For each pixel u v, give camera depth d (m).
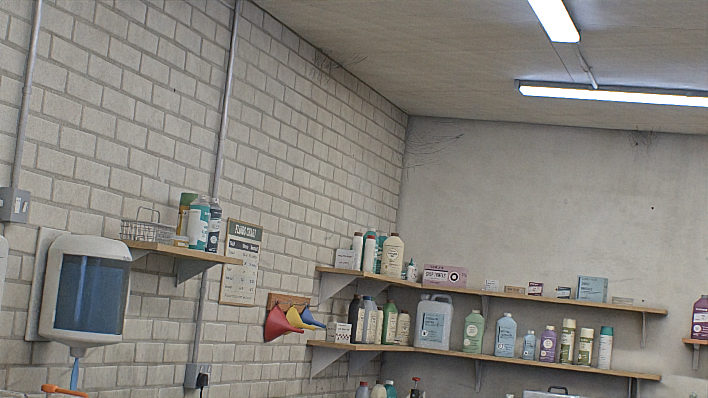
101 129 4.039
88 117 3.954
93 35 3.939
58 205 3.833
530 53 5.507
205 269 4.642
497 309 7.283
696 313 6.896
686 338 6.833
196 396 4.929
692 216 7.064
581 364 6.989
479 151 7.401
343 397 6.771
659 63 5.419
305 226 5.969
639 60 5.405
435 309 7.175
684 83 5.767
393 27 5.307
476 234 7.356
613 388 7.078
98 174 4.045
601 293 6.974
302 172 5.861
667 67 5.479
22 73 3.585
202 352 4.945
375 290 6.810
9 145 3.550
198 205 4.448
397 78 6.431
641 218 7.132
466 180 7.403
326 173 6.189
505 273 7.292
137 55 4.227
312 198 6.030
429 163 7.468
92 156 4.000
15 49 3.543
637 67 5.545
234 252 5.150
